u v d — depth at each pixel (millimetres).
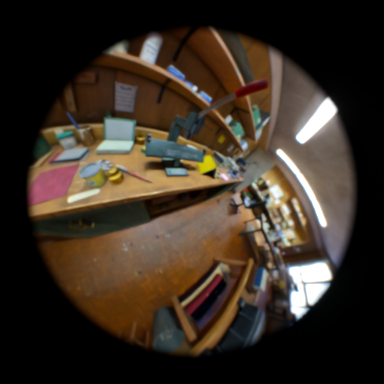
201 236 1119
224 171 958
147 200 882
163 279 494
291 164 1218
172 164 409
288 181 1741
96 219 203
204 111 170
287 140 839
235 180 1022
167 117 442
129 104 213
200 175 533
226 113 557
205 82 236
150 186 279
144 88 172
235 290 271
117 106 176
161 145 255
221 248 1128
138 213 429
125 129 263
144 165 321
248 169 2148
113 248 432
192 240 1007
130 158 295
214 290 417
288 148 992
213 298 344
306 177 793
